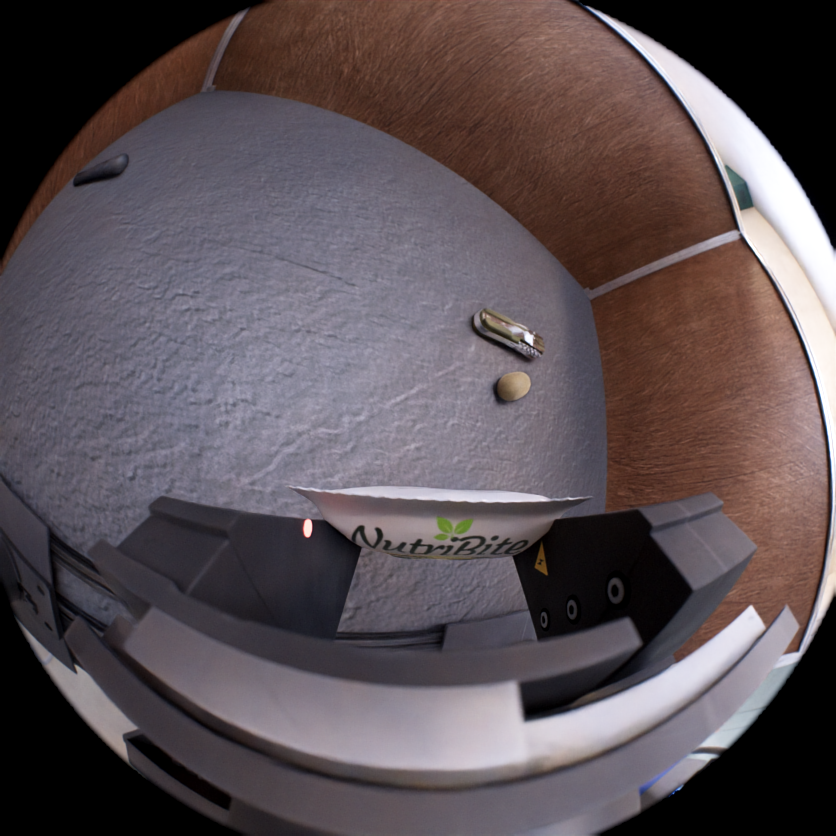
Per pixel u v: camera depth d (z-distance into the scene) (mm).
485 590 335
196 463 193
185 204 191
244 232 239
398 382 319
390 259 346
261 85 216
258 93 239
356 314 304
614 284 680
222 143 211
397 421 310
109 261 136
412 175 418
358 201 335
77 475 113
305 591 60
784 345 196
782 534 150
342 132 347
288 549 55
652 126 182
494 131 374
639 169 317
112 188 105
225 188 222
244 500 212
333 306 290
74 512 102
